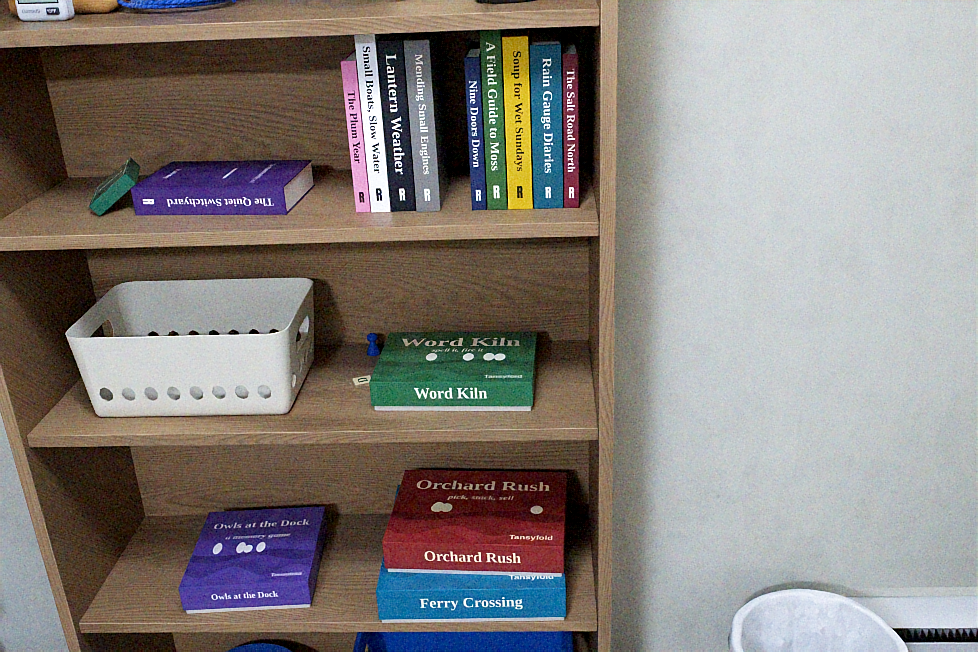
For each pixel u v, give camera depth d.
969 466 1.593
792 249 1.451
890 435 1.575
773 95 1.359
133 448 1.623
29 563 1.759
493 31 1.112
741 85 1.355
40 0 1.140
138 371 1.292
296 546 1.498
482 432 1.269
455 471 1.552
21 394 1.293
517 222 1.153
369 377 1.401
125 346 1.272
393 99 1.153
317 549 1.509
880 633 1.516
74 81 1.372
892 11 1.306
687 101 1.367
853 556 1.677
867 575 1.692
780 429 1.579
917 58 1.330
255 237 1.170
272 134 1.392
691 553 1.689
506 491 1.495
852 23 1.315
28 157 1.322
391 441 1.281
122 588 1.503
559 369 1.415
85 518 1.463
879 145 1.381
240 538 1.523
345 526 1.626
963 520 1.637
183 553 1.577
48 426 1.323
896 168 1.394
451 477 1.537
